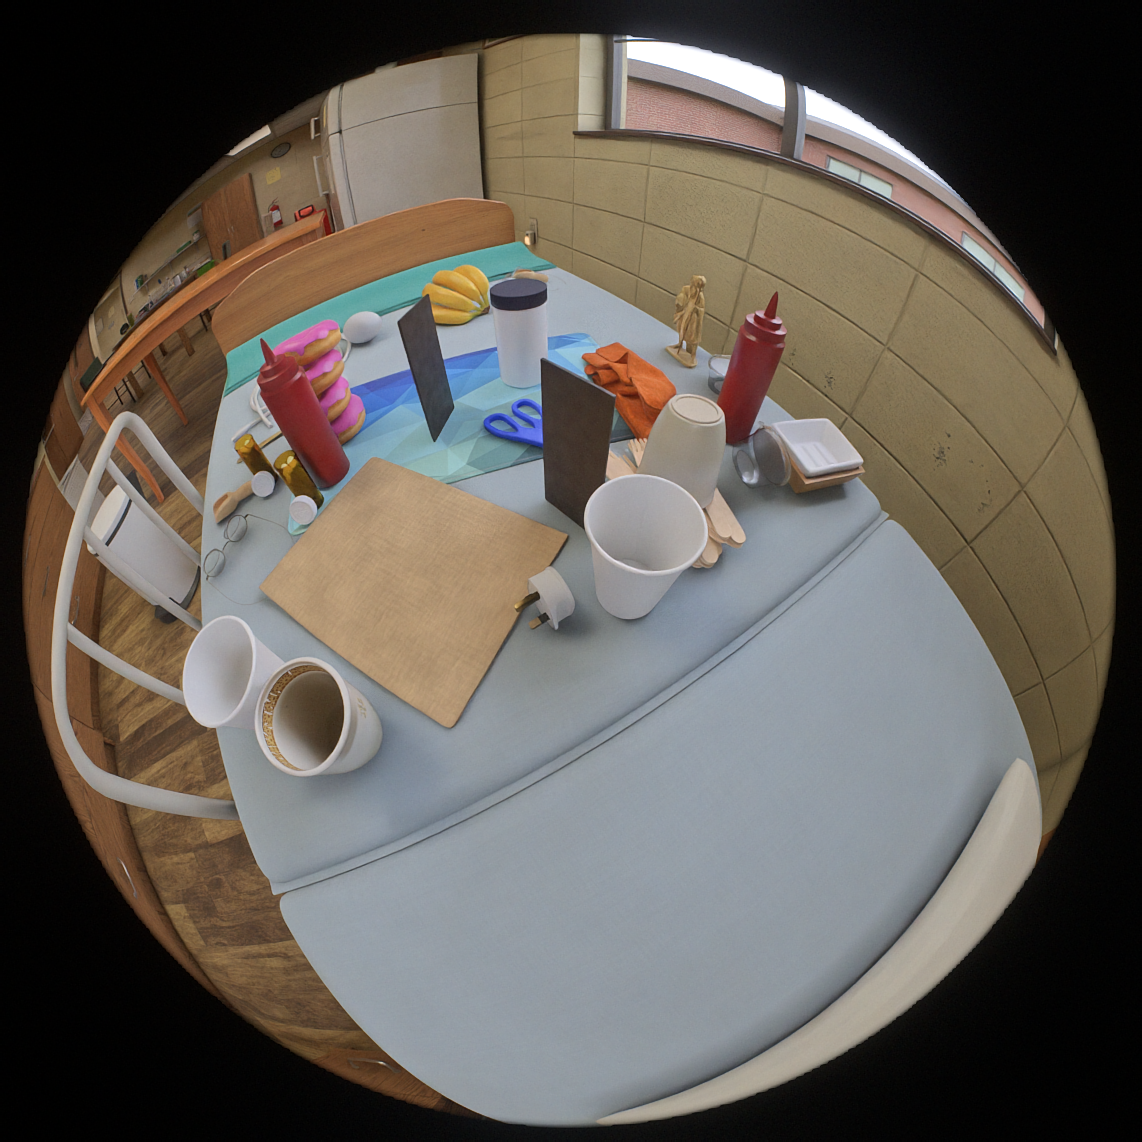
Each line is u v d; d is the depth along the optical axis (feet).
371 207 3.786
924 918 0.525
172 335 9.057
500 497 1.414
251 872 1.942
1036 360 0.738
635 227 3.027
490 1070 0.474
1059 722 1.085
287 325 2.210
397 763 0.975
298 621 1.149
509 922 0.776
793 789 0.936
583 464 1.099
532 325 1.444
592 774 0.986
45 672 1.128
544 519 1.367
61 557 1.984
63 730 0.284
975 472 1.620
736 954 0.702
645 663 1.129
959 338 1.267
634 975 0.693
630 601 1.047
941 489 1.939
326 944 0.672
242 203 6.702
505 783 0.996
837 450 1.456
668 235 2.794
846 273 1.727
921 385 1.728
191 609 3.055
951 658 1.100
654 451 1.164
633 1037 0.570
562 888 0.828
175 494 3.903
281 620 1.168
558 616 1.133
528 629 1.176
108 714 2.301
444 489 1.410
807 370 2.527
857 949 0.629
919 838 0.792
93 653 0.586
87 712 1.943
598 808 0.935
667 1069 0.470
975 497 1.689
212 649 0.806
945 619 1.182
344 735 0.717
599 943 0.748
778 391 2.898
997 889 0.339
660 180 2.368
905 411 1.947
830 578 1.298
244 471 1.535
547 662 1.129
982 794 0.807
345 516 1.353
